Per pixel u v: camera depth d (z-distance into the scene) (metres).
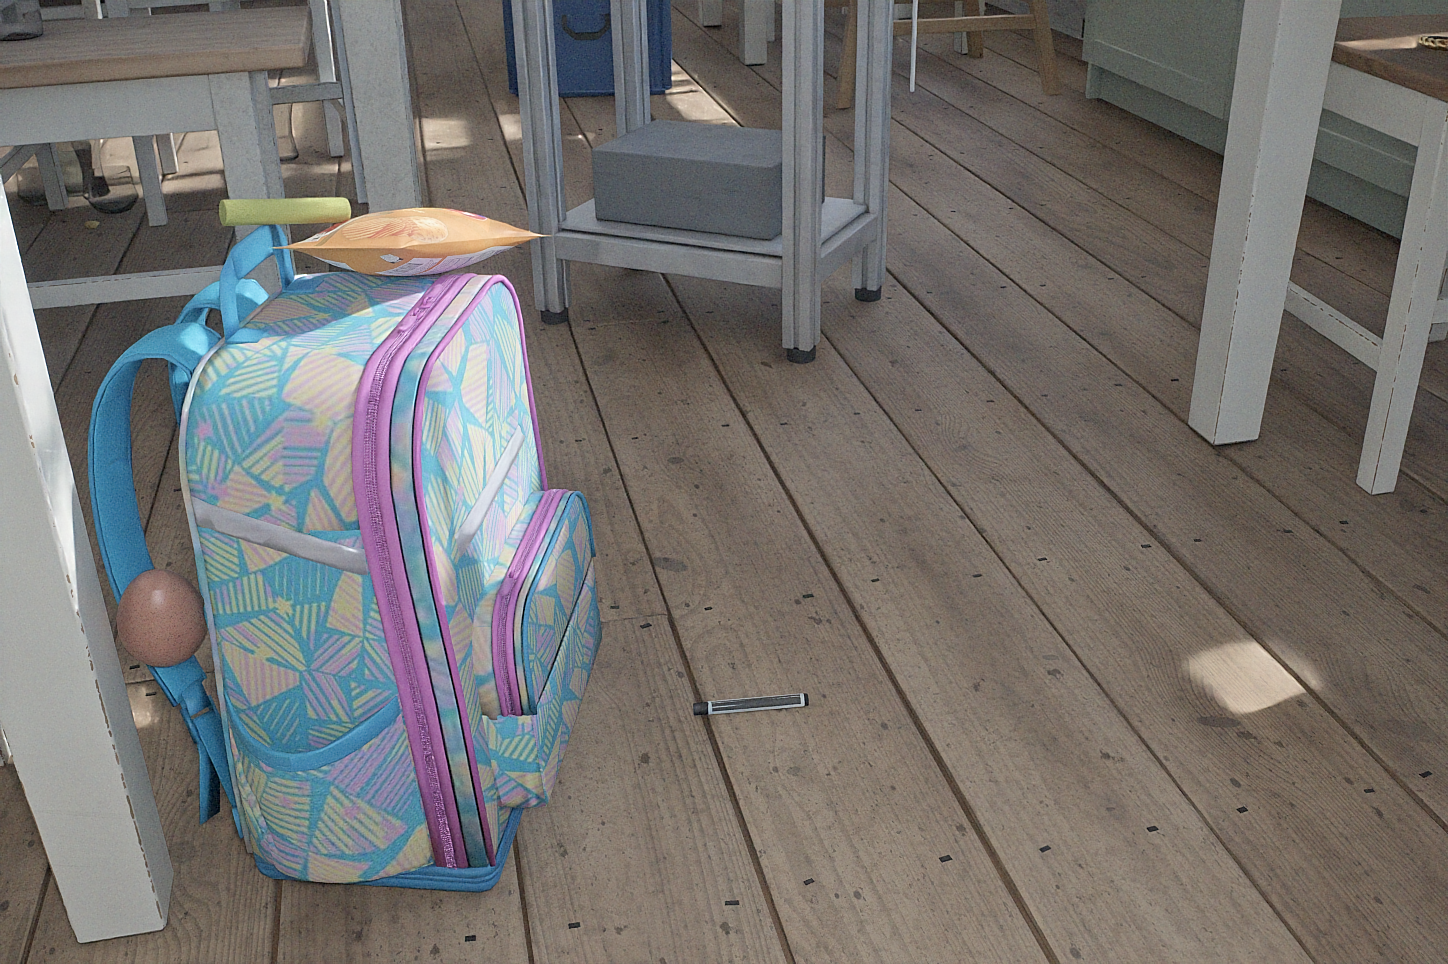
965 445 1.713
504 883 1.059
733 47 4.067
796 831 1.105
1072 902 1.031
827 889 1.048
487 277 1.051
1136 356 1.957
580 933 1.012
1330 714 1.239
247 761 0.961
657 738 1.213
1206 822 1.113
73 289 1.832
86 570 0.913
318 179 2.855
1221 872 1.056
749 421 1.790
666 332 2.063
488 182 2.807
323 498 0.894
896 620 1.372
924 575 1.444
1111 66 3.232
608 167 2.003
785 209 1.857
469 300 1.006
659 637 1.353
